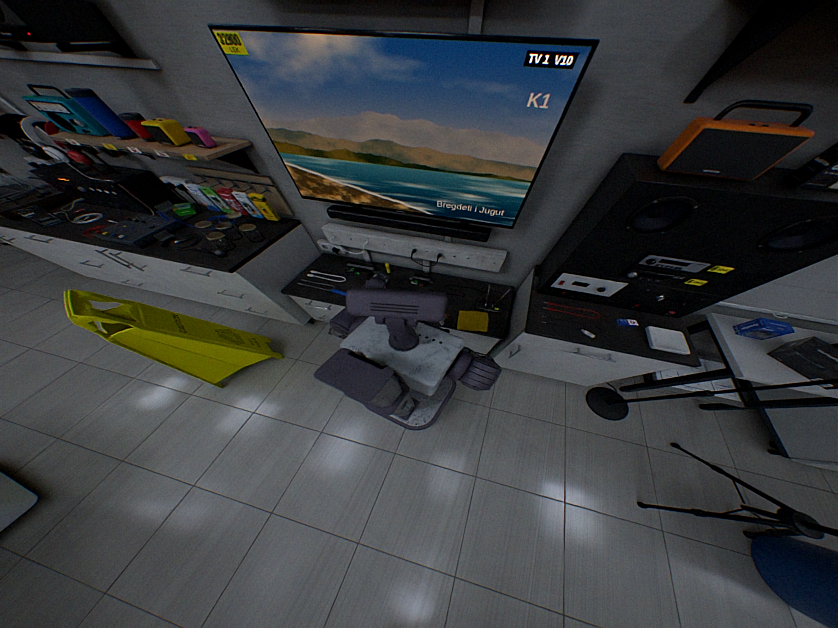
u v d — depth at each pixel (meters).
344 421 1.398
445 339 0.631
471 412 1.447
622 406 1.471
